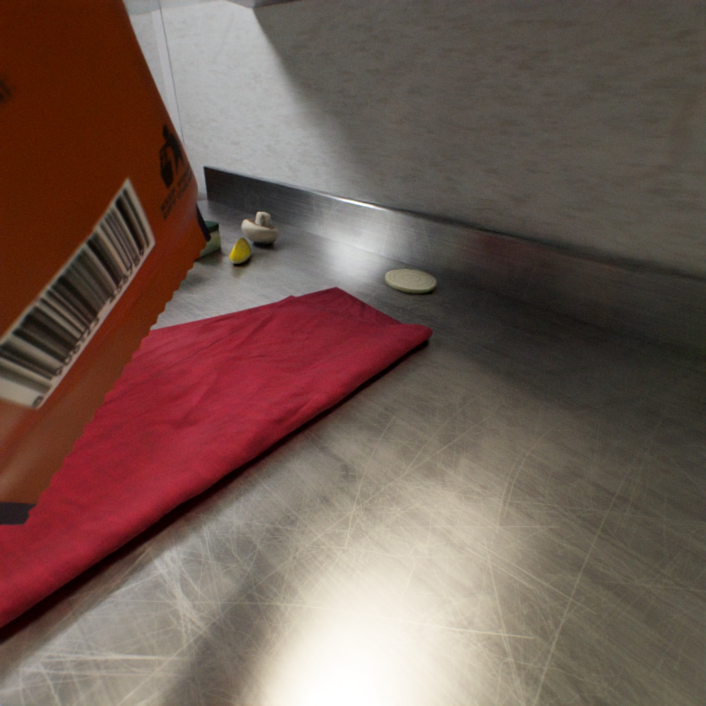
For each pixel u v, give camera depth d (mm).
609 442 215
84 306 53
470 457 198
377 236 482
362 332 301
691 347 311
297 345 277
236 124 612
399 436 207
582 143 325
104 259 53
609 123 309
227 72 580
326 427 209
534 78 330
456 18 352
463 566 148
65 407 70
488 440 209
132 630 122
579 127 322
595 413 238
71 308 50
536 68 327
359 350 260
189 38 609
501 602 137
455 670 119
